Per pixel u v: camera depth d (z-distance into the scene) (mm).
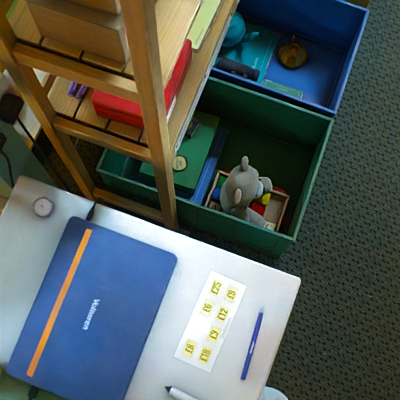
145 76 904
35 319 1151
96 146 2049
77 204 1233
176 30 1023
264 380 1148
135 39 803
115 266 1179
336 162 2041
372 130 2072
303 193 1860
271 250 1911
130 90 997
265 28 2147
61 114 1333
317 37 2123
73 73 1010
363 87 2114
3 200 1490
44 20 956
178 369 1151
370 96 2105
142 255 1185
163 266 1180
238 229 1807
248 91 1800
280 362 1873
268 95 1849
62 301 1160
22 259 1203
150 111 1031
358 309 1916
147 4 732
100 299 1162
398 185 2023
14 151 1287
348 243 1971
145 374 1148
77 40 982
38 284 1190
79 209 1230
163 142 1177
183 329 1171
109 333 1146
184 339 1165
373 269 1949
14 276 1194
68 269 1177
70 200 1235
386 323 1905
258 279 1197
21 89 1164
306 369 1867
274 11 2074
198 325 1172
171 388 1128
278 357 1877
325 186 2019
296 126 1902
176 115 1327
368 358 1876
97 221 1224
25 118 1818
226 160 2031
